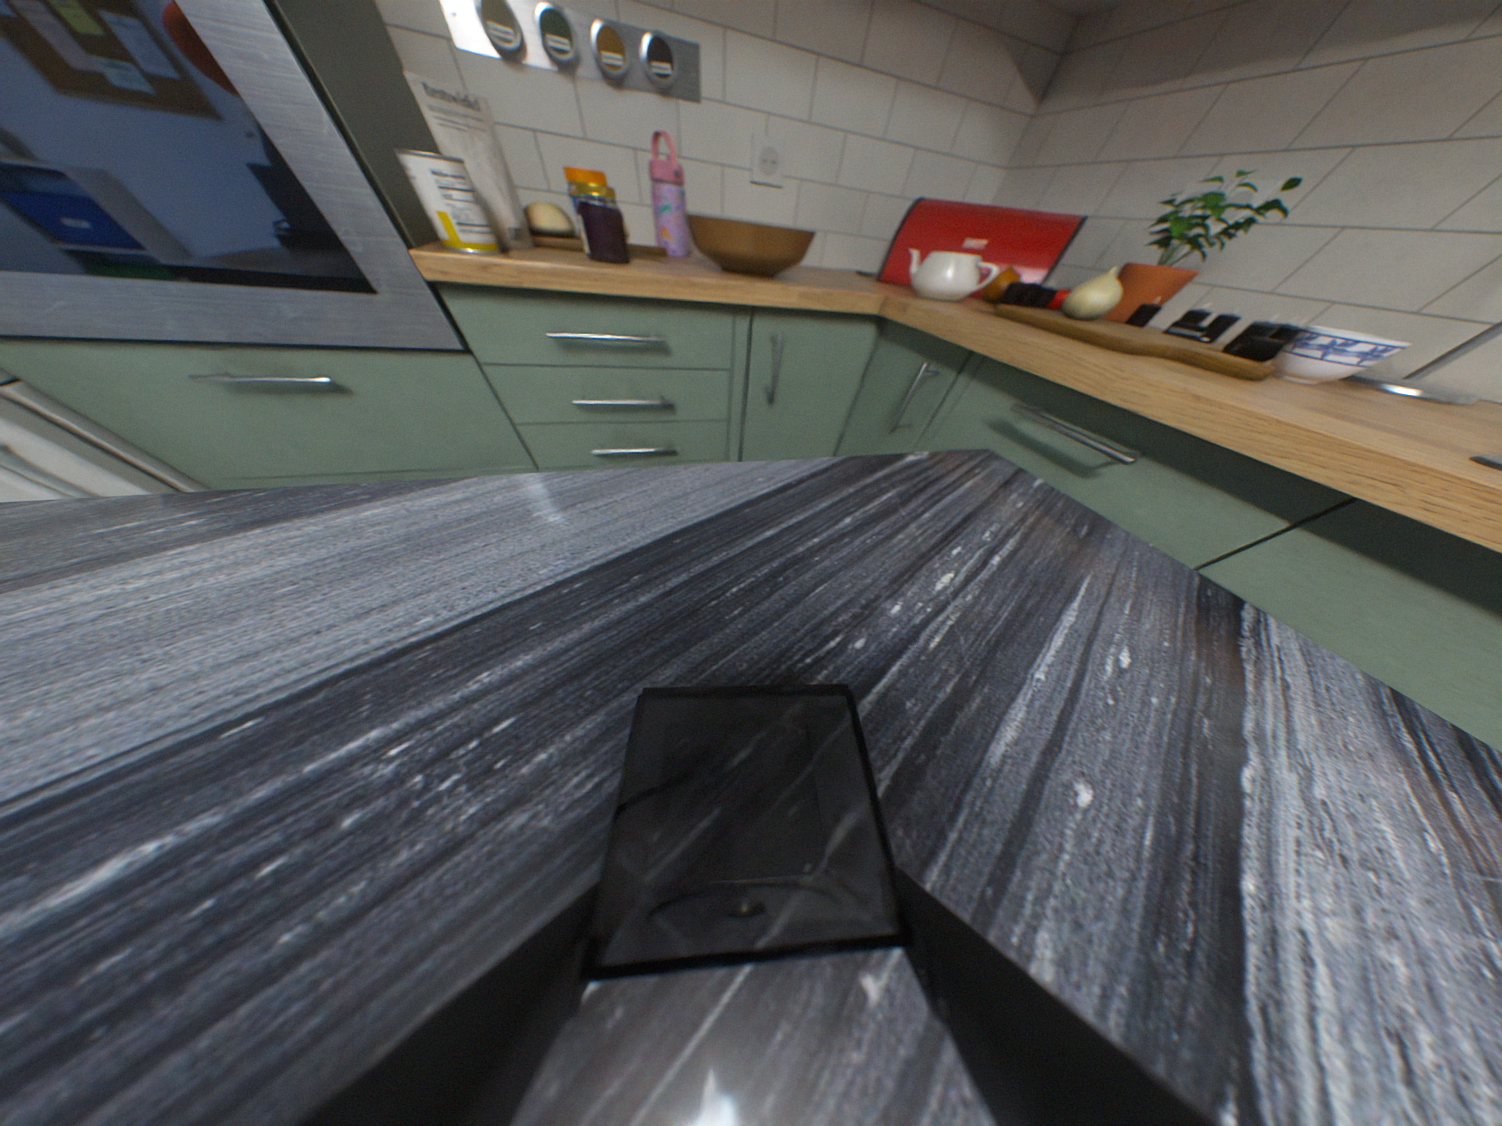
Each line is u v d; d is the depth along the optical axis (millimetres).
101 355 529
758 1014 118
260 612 203
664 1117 103
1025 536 339
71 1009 106
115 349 527
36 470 566
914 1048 116
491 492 304
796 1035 116
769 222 963
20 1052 100
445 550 251
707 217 602
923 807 167
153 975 111
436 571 237
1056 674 228
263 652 187
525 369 688
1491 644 273
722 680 202
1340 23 542
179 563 221
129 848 131
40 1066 99
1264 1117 114
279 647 190
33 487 544
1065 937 139
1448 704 294
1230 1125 112
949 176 976
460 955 121
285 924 122
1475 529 250
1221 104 654
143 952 114
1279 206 566
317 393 636
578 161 791
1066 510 384
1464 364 516
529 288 564
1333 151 569
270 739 160
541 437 815
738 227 601
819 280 781
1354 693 242
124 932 117
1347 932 149
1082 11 772
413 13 609
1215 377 423
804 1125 104
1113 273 535
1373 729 223
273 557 232
